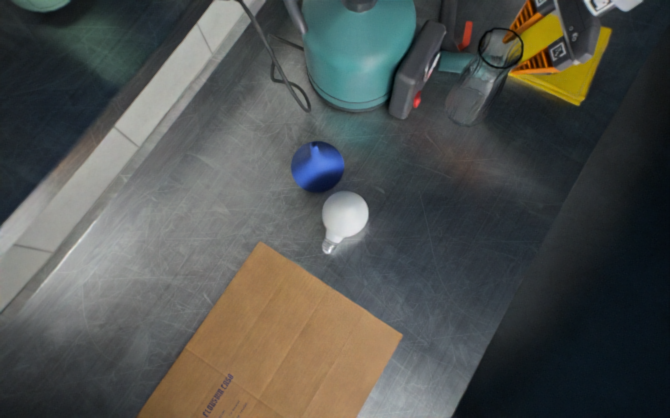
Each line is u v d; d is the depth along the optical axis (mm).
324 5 746
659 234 1758
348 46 738
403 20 751
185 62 765
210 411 773
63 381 789
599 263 1732
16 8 337
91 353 799
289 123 898
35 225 671
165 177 865
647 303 1699
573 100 904
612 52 932
